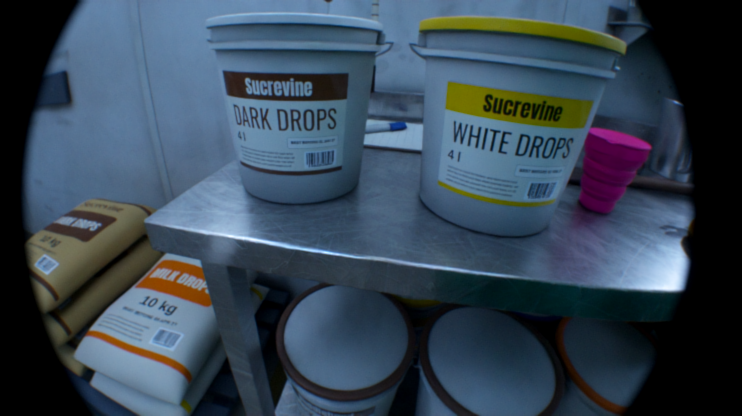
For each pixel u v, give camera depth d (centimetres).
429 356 54.2
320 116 30.3
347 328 59.3
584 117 24.6
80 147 105.2
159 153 98.7
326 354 53.9
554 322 65.6
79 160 108.2
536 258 27.5
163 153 98.6
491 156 26.9
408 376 77.3
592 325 60.0
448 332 59.2
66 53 88.5
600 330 58.6
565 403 52.1
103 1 78.6
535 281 24.9
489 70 24.0
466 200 30.2
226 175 41.8
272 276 113.5
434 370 51.6
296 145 31.1
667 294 22.9
